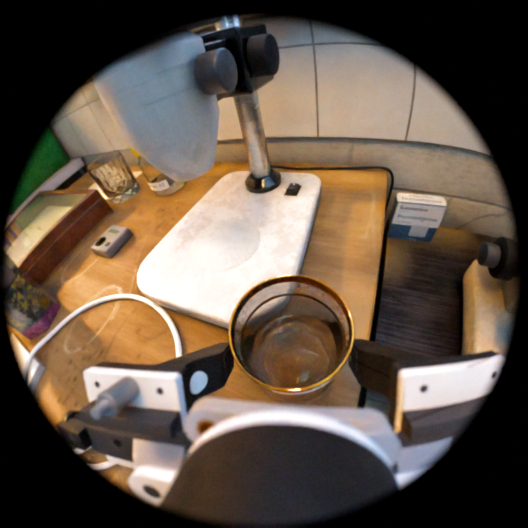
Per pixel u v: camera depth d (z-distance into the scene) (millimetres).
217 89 136
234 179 390
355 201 344
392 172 379
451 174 353
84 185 636
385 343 302
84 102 501
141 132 148
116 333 274
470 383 63
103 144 612
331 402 188
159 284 268
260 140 299
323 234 313
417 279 351
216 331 252
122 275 340
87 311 307
